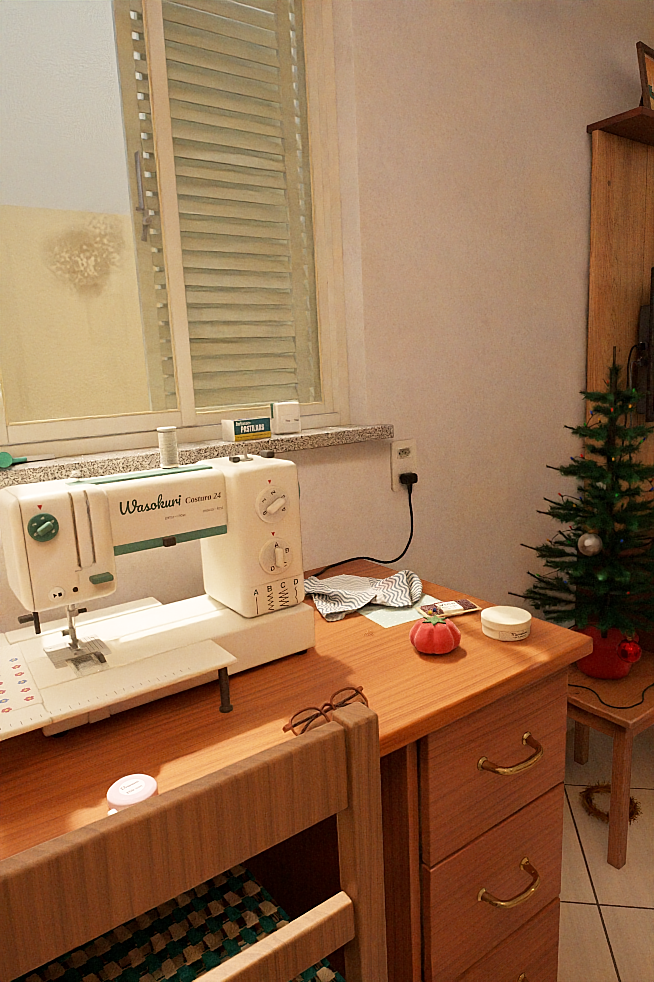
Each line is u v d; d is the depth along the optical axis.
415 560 1.574
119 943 0.780
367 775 0.607
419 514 1.562
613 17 1.748
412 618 1.084
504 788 0.932
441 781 0.847
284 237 1.375
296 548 0.947
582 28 1.679
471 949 0.938
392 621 1.075
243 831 0.541
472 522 1.676
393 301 1.430
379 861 0.632
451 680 0.866
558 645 0.954
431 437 1.552
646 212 1.893
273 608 0.939
